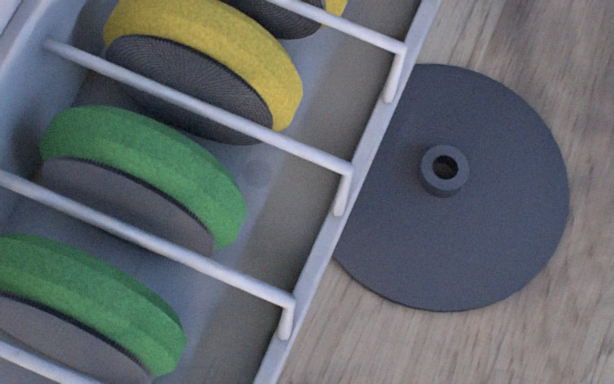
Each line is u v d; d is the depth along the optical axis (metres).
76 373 0.371
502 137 0.700
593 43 0.739
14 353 0.371
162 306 0.385
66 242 0.450
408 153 0.689
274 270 0.451
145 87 0.408
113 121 0.392
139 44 0.418
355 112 0.478
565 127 0.716
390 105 0.456
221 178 0.399
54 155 0.406
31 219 0.452
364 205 0.678
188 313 0.443
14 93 0.404
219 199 0.399
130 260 0.449
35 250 0.375
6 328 0.417
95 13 0.453
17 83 0.403
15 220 0.451
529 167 0.695
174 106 0.451
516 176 0.691
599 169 0.707
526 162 0.696
